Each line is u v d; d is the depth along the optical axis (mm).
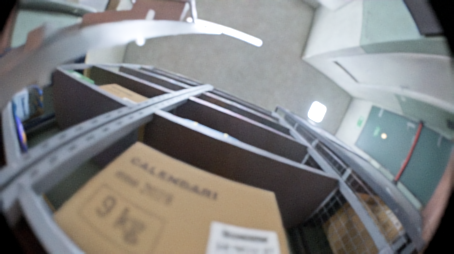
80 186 362
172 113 793
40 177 56
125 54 2454
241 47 2297
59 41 61
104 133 225
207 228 193
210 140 449
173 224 177
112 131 246
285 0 1858
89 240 73
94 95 394
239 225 218
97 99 398
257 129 823
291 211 543
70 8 522
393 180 760
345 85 2031
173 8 399
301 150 843
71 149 138
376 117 1490
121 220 135
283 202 522
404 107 741
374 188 277
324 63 1801
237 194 301
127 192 188
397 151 861
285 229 616
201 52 2382
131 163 254
